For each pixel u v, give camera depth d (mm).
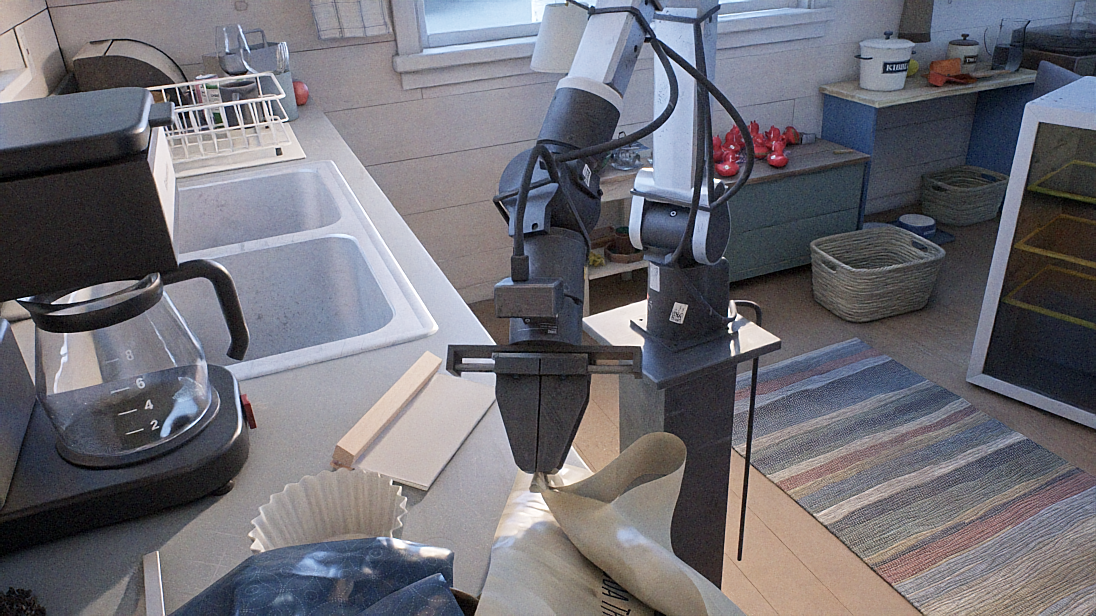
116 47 2109
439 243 2943
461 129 2797
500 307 543
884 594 1723
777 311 2908
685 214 830
